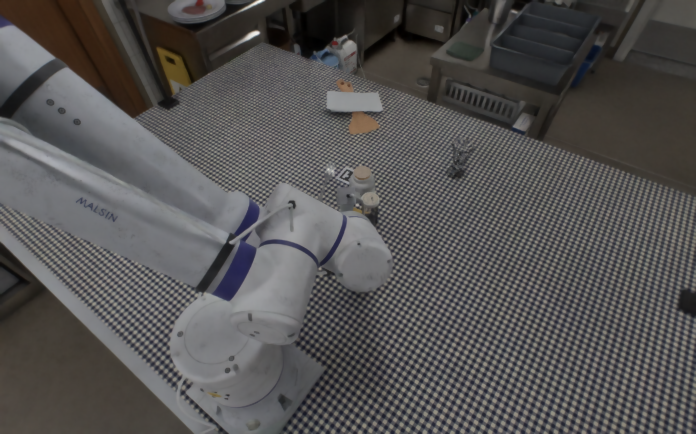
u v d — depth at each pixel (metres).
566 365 0.837
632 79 3.076
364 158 1.279
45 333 1.836
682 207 1.110
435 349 0.867
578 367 0.834
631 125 2.710
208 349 0.577
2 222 1.141
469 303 0.936
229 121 1.427
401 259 1.022
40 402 1.639
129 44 2.268
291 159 1.285
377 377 0.832
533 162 1.245
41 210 0.421
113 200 0.441
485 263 1.007
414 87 3.085
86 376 1.703
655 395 0.795
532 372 0.830
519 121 1.761
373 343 0.880
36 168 0.412
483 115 1.919
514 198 1.149
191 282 0.488
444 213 1.119
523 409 0.784
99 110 0.537
